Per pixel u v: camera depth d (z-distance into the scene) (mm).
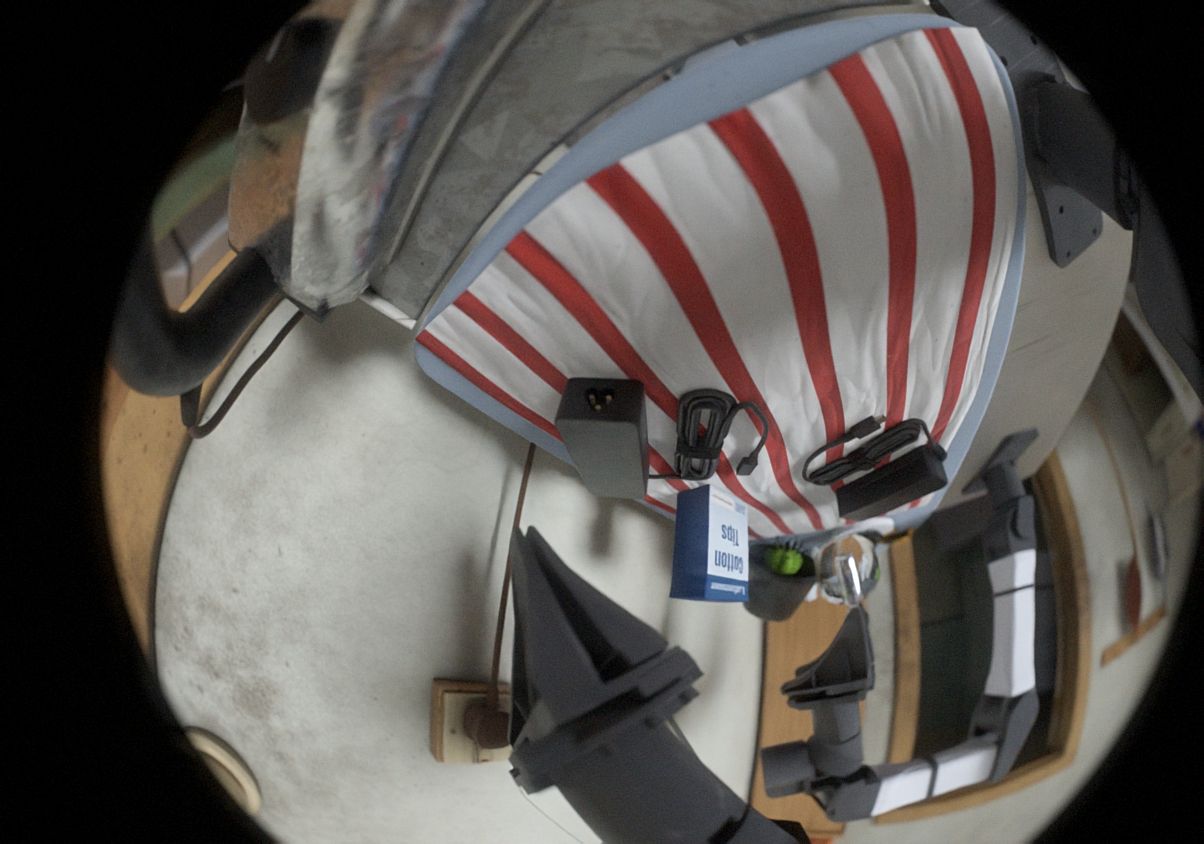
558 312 132
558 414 157
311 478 149
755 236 95
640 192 85
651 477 256
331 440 170
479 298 124
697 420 189
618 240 102
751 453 219
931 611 2177
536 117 67
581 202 89
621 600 406
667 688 93
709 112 60
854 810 119
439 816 93
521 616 119
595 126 554
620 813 53
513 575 126
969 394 138
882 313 112
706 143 68
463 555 252
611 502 447
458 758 137
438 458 257
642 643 102
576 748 60
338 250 64
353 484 181
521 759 50
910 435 182
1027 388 166
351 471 182
